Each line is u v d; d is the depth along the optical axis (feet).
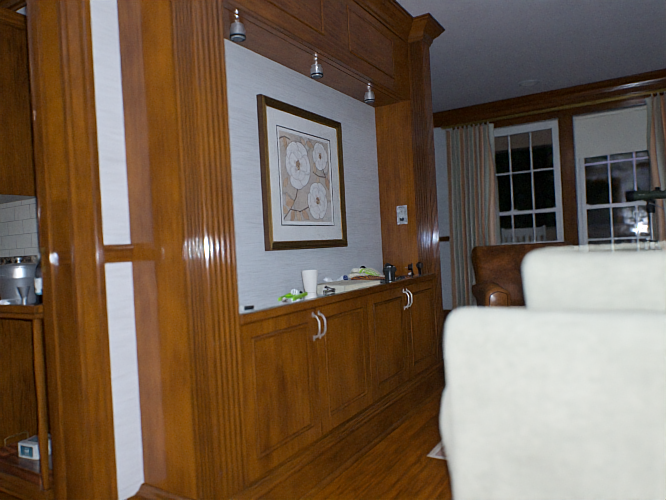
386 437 8.380
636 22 11.676
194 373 5.430
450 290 19.748
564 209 17.486
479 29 11.594
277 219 8.184
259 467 5.865
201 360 5.373
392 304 9.185
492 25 11.414
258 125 7.942
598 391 3.278
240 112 7.647
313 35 7.863
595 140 17.126
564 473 3.417
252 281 7.718
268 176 7.944
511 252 13.616
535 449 3.504
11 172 8.009
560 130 17.468
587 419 3.322
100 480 5.393
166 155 5.518
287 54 8.145
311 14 7.839
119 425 5.670
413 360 9.869
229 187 5.609
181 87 5.381
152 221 5.670
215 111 5.463
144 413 5.851
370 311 8.429
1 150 7.896
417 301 10.216
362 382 8.086
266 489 5.737
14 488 6.276
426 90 11.094
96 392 5.395
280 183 8.303
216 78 5.518
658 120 15.756
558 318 3.477
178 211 5.451
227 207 5.544
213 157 5.394
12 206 8.962
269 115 8.118
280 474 6.029
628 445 3.210
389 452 7.773
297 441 6.521
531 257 4.097
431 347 10.779
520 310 3.671
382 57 10.025
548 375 3.429
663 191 14.762
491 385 3.632
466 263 18.968
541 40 12.449
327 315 7.273
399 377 9.311
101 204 5.512
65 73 5.260
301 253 8.869
